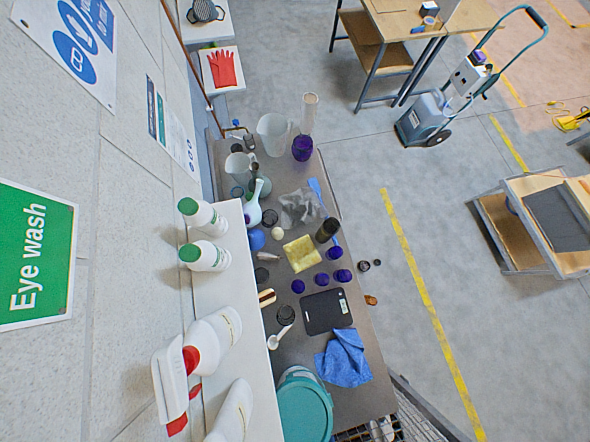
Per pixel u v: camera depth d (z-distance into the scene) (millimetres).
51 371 200
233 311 487
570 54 2870
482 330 1723
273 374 806
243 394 415
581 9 3220
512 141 2349
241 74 1249
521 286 1850
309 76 2511
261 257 887
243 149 1112
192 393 254
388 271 1837
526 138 2372
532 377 1633
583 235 1350
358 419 775
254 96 2377
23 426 173
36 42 256
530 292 1837
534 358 1675
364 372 819
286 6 2901
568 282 1880
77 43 323
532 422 1542
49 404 193
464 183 2150
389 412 786
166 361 232
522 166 2249
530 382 1622
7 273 182
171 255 465
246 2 2888
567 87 2663
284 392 637
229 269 537
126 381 279
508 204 1946
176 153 614
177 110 714
